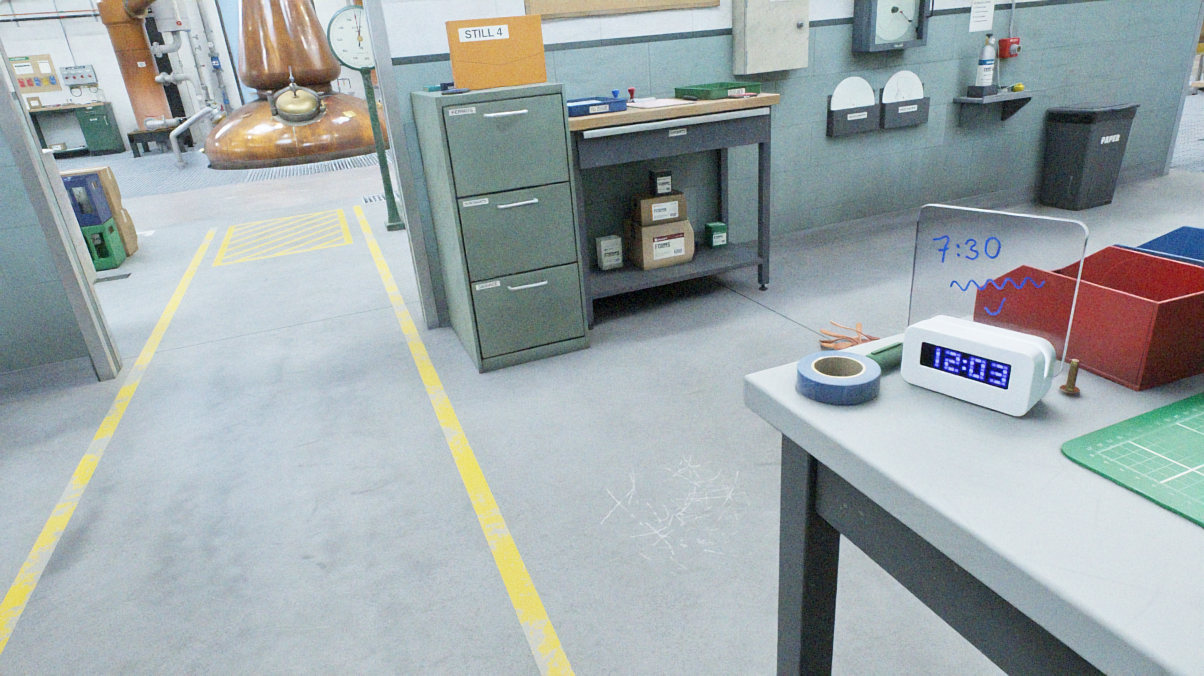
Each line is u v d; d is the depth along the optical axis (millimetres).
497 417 2389
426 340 3097
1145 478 452
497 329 2689
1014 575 401
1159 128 4581
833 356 618
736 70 3312
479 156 2450
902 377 612
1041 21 3931
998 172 4189
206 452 2333
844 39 3511
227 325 3507
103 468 2292
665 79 3237
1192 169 4869
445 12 2808
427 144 2713
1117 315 559
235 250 5001
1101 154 4026
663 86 3245
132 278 4516
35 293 2783
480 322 2654
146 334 3483
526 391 2552
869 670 1338
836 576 654
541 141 2512
